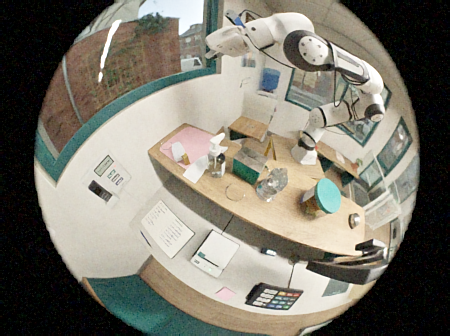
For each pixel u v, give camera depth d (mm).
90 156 203
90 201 210
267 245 467
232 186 384
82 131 159
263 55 1106
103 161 250
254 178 355
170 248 417
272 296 225
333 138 1458
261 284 293
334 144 1504
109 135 267
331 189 252
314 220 288
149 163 525
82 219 144
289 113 1749
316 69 125
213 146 314
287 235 268
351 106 238
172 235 468
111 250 291
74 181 130
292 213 316
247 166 339
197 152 475
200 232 512
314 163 647
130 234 478
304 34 76
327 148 1516
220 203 342
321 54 90
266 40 159
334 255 267
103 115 232
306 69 138
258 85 1505
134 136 385
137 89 323
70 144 111
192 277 333
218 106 886
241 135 1295
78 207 136
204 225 540
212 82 669
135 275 473
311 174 596
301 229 275
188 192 664
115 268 267
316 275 264
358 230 194
